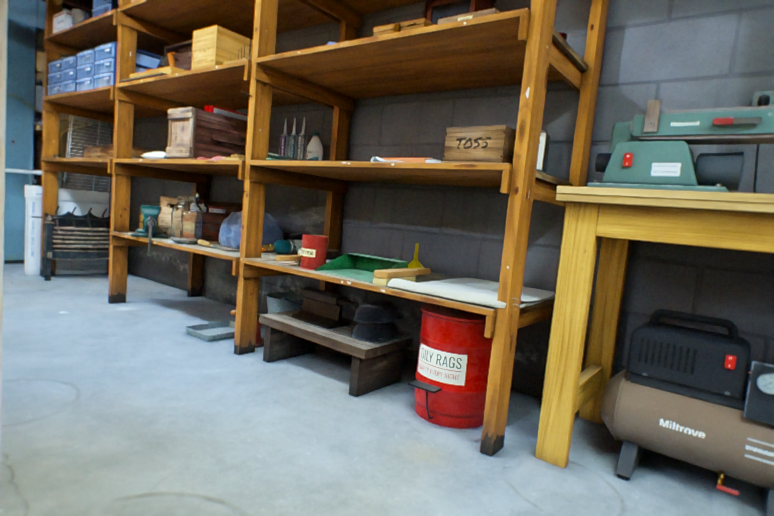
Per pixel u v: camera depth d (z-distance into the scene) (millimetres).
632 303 1747
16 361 1837
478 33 1480
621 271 1703
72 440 1306
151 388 1702
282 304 2498
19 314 2485
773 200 1062
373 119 2441
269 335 2076
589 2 1814
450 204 2187
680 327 1426
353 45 1691
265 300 2975
